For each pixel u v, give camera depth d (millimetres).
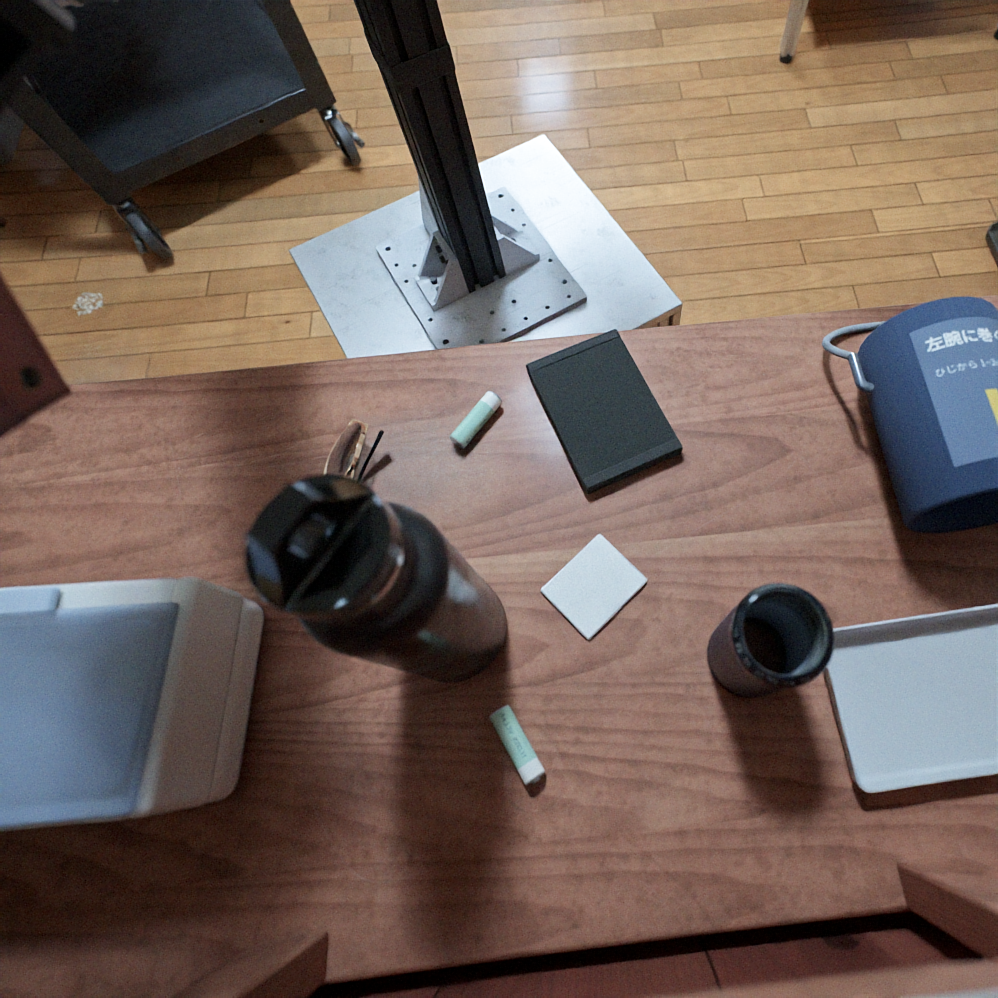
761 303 1457
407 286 891
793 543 457
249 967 322
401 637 273
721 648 366
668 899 376
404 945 370
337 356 1420
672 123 1678
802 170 1609
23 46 190
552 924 373
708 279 1485
